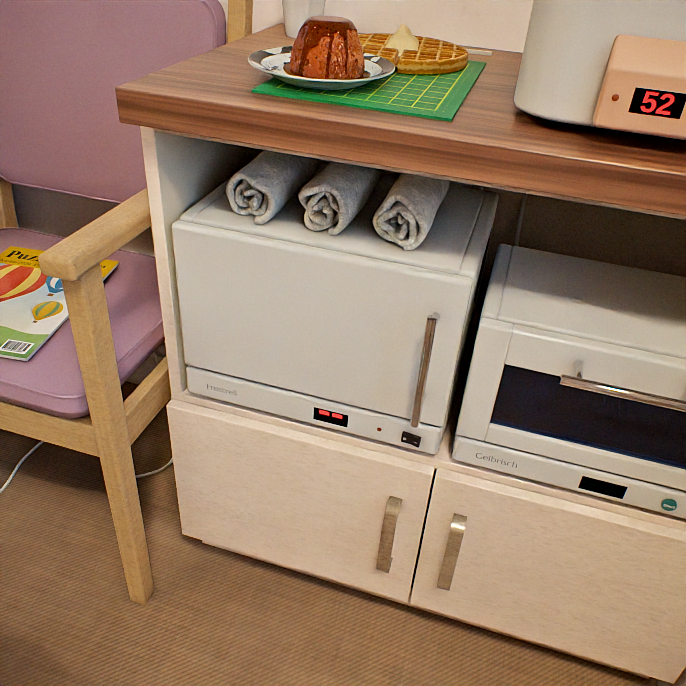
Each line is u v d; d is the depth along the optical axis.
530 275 0.861
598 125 0.620
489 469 0.892
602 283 0.855
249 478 1.010
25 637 1.080
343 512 0.988
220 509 1.074
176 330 0.920
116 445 0.923
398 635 1.124
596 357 0.737
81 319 0.800
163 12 1.022
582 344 0.736
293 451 0.948
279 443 0.948
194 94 0.692
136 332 1.020
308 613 1.147
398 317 0.786
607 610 0.934
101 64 1.078
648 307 0.811
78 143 1.154
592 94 0.626
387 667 1.077
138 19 1.036
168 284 0.874
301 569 1.097
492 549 0.936
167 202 0.820
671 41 0.584
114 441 0.917
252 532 1.082
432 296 0.756
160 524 1.285
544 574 0.932
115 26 1.049
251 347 0.880
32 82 1.127
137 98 0.696
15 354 0.935
